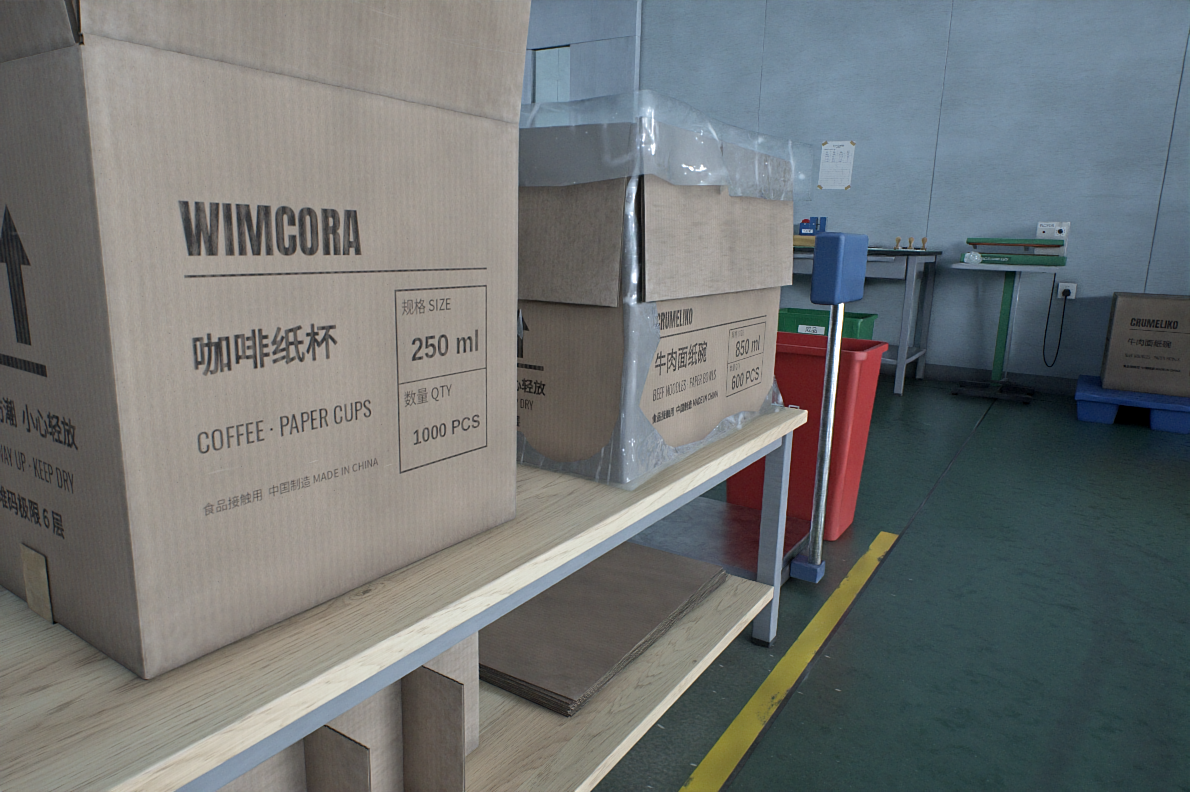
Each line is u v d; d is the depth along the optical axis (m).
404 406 0.726
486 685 1.186
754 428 1.362
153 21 0.497
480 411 0.817
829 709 1.385
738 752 1.261
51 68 0.490
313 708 0.568
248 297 0.579
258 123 0.567
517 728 1.085
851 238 1.657
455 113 0.729
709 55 5.287
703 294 1.111
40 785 0.452
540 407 1.082
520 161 1.021
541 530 0.864
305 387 0.632
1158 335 3.745
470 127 0.748
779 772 1.217
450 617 0.686
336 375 0.656
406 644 0.643
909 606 1.790
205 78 0.531
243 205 0.566
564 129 0.982
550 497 0.973
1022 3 4.270
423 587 0.717
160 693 0.544
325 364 0.645
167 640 0.563
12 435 0.622
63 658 0.584
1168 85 3.984
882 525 2.301
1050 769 1.243
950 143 4.571
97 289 0.502
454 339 0.770
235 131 0.554
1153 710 1.411
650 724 1.133
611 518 0.911
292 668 0.579
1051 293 4.289
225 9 0.531
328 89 0.612
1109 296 4.264
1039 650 1.610
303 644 0.613
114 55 0.482
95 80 0.476
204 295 0.551
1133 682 1.501
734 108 5.250
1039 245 4.168
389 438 0.715
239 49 0.547
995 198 4.489
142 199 0.508
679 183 1.026
